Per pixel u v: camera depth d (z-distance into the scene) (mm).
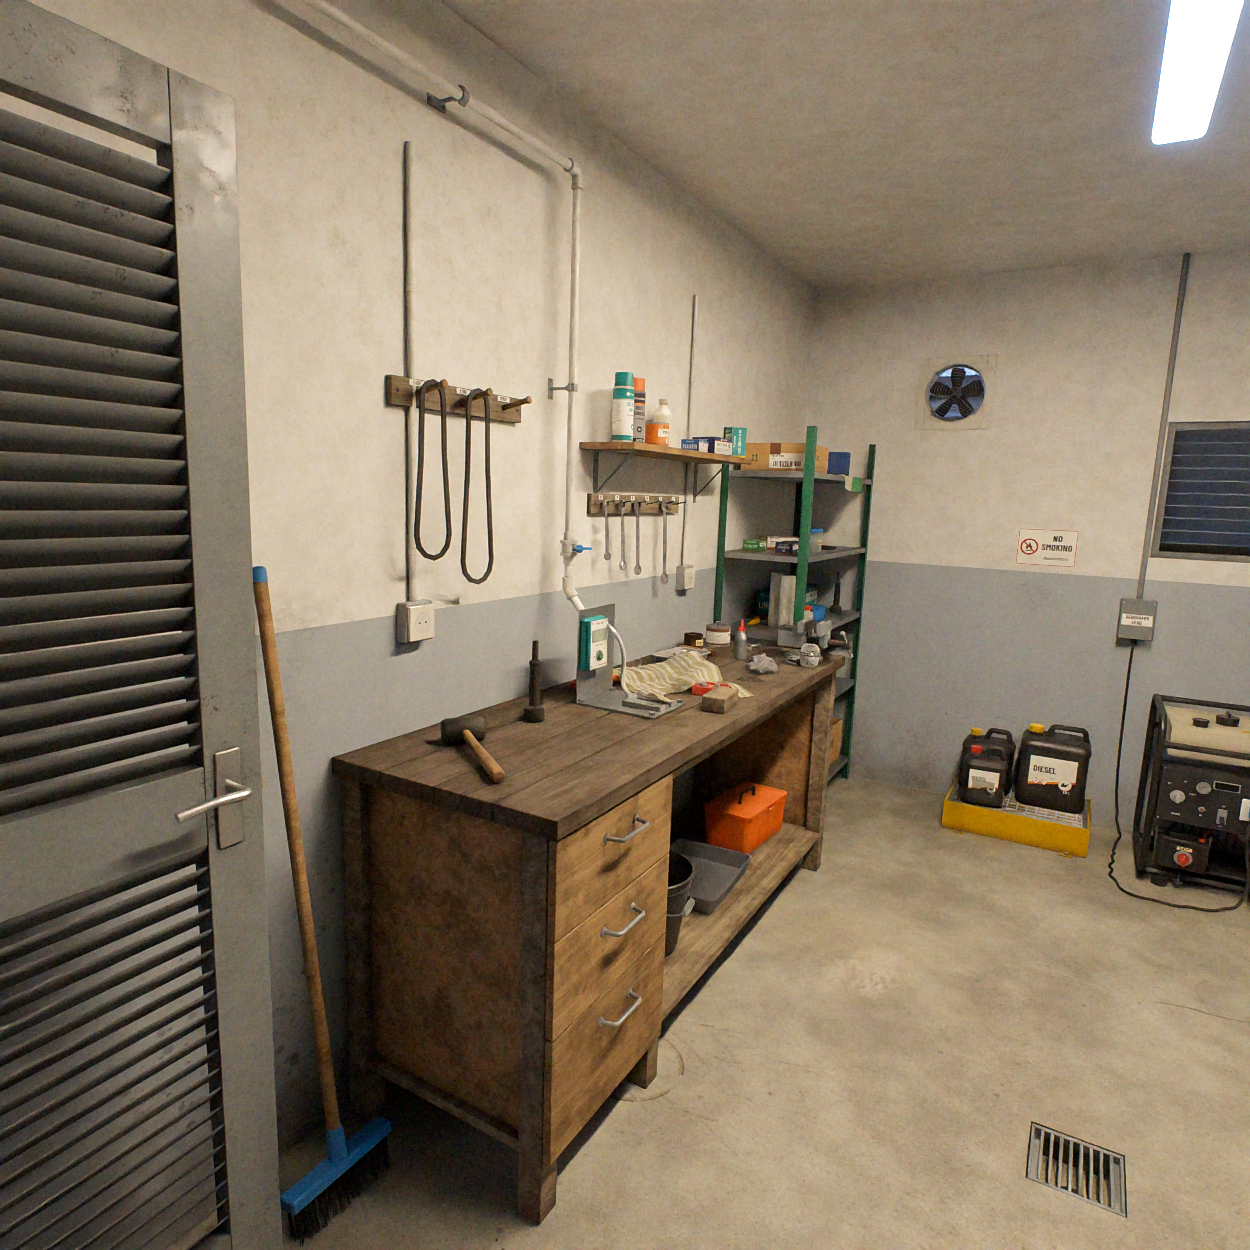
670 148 2563
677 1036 2261
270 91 1498
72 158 1018
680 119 2362
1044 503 3818
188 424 1167
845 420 4242
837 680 4290
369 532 1826
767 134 2440
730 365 3429
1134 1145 1919
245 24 1442
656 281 2810
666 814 1917
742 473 3418
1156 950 2782
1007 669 3991
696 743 2005
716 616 3559
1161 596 3626
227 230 1184
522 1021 1613
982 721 4081
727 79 2126
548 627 2480
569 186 2320
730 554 3492
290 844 1615
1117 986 2564
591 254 2453
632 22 1882
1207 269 3396
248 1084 1386
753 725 2450
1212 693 3573
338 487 1737
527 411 2271
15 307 972
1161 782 3184
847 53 1982
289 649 1676
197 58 1377
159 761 1197
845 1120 1972
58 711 1072
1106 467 3672
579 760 1834
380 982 1862
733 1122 1955
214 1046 1338
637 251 2680
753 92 2190
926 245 3435
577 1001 1646
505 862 1615
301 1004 1808
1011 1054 2229
